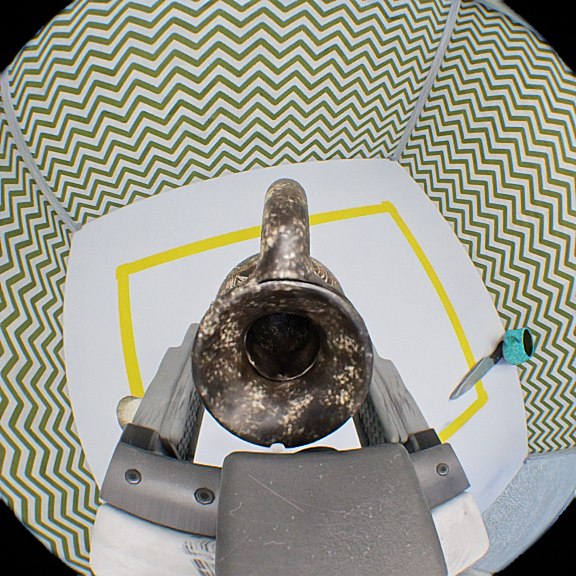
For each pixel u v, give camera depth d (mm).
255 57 333
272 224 53
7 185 167
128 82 263
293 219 53
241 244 530
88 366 366
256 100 445
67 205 429
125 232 519
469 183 510
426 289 528
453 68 324
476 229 544
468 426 378
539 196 288
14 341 194
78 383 343
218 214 563
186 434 70
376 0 179
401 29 265
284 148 615
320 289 53
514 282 445
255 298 54
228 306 52
